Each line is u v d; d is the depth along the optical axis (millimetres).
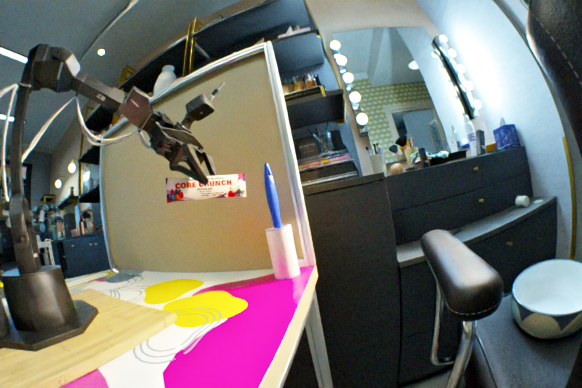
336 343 557
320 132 1061
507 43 400
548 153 382
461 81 843
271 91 506
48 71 126
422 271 516
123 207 616
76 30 762
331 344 560
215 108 539
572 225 242
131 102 309
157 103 599
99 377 69
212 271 520
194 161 334
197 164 336
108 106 283
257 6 883
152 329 179
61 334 82
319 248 586
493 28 435
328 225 584
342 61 949
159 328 190
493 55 547
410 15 968
